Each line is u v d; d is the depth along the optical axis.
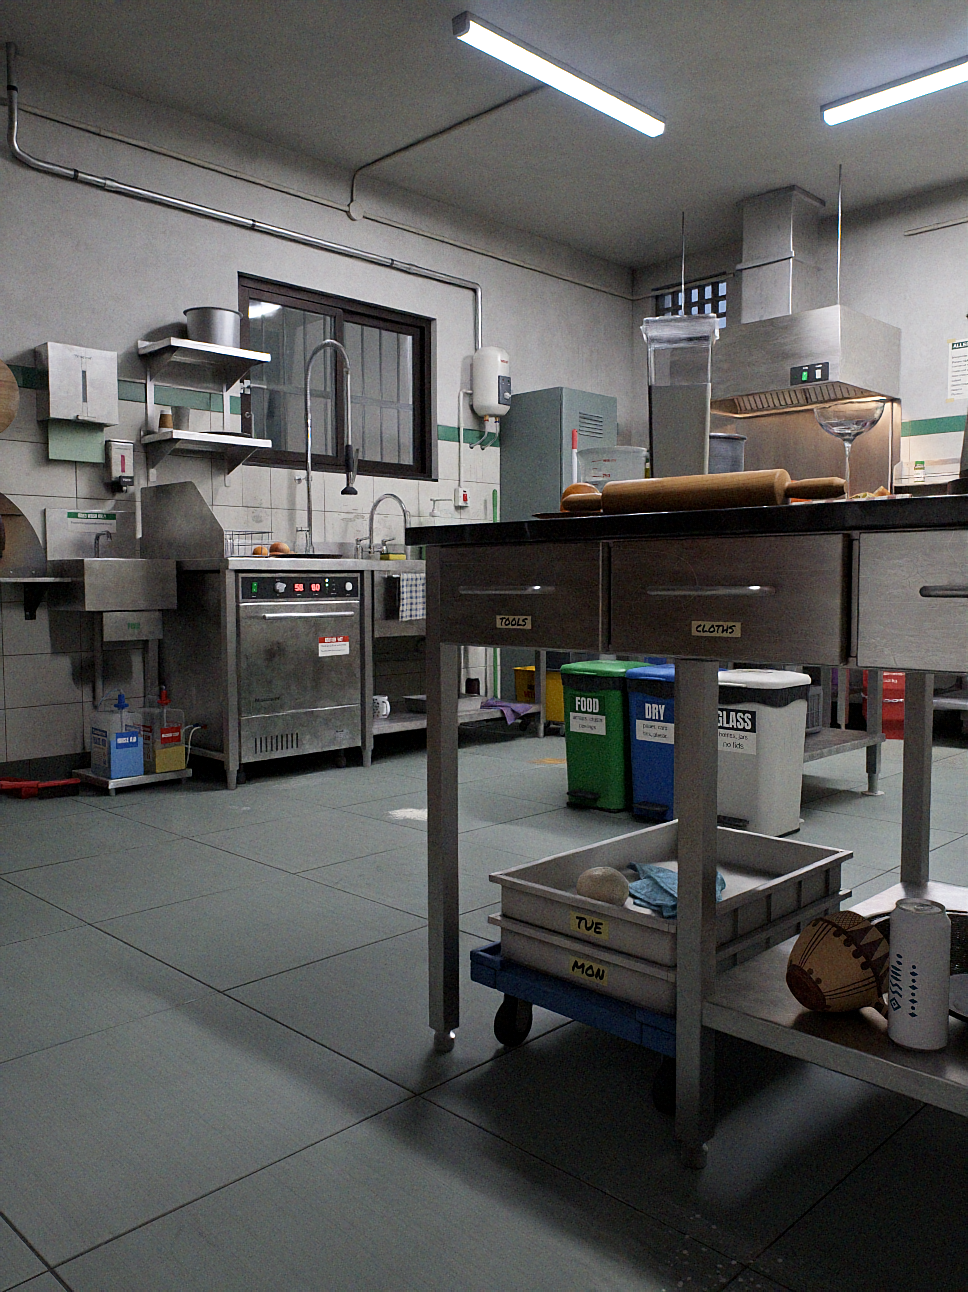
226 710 3.870
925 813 1.857
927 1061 1.178
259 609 3.943
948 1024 1.208
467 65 3.963
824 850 1.880
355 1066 1.674
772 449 5.942
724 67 3.987
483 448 5.677
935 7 3.575
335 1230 1.252
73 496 4.083
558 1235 1.241
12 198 3.877
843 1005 1.279
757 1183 1.346
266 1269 1.182
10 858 2.946
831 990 1.271
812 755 3.374
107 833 3.234
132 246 4.218
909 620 1.121
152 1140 1.456
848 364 4.988
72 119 3.999
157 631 3.992
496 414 5.511
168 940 2.268
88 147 4.072
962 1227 1.252
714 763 1.351
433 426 5.469
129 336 4.225
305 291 4.875
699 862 1.342
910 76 4.051
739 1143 1.441
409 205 5.247
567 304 6.142
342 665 4.236
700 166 4.943
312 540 4.904
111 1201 1.313
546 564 1.483
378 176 5.048
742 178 5.094
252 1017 1.864
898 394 5.402
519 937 1.695
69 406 3.928
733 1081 1.619
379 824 3.335
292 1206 1.301
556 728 5.466
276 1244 1.227
